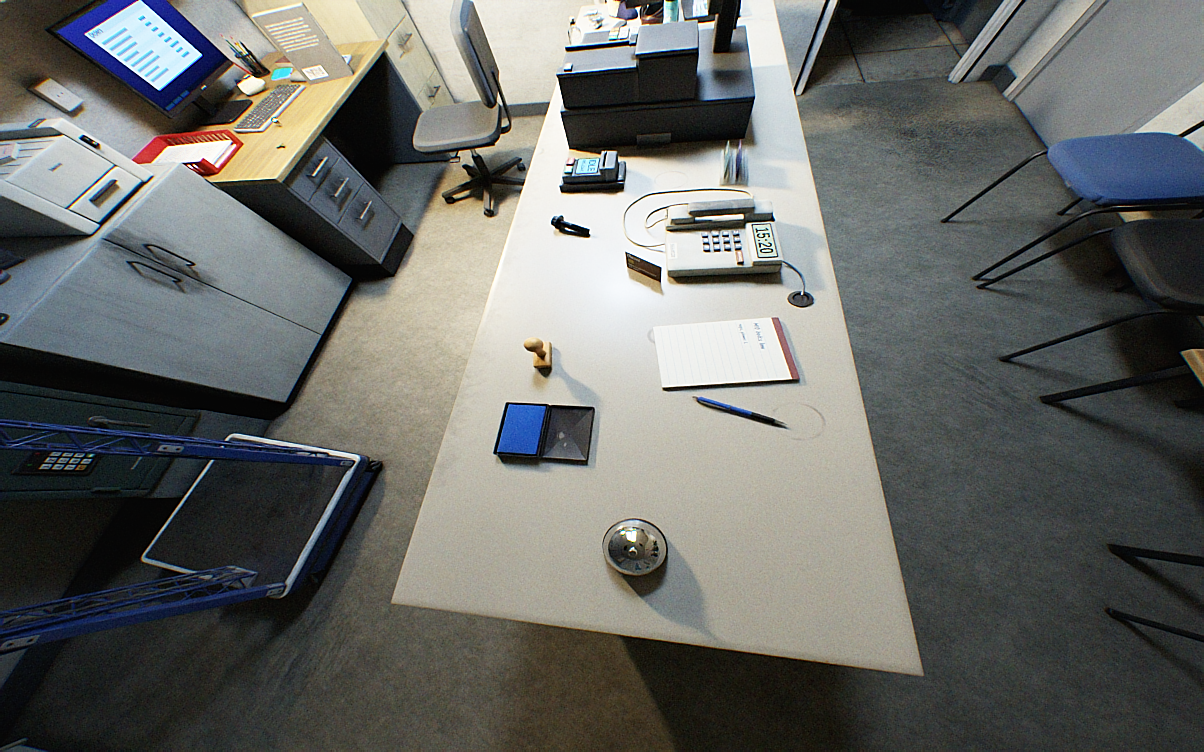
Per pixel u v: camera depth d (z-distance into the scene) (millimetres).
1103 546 1128
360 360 1806
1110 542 1130
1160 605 1051
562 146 939
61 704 1264
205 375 1368
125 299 1154
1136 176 1211
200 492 1384
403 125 2270
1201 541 1106
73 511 1367
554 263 752
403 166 2555
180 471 1382
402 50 2068
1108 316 1462
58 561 1338
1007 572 1126
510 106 2604
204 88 1546
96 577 1424
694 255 678
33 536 1281
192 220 1307
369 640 1244
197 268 1328
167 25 1432
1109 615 1054
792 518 486
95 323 1095
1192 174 1186
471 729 1104
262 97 1693
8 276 1055
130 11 1337
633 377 610
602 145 912
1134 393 1319
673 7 1079
